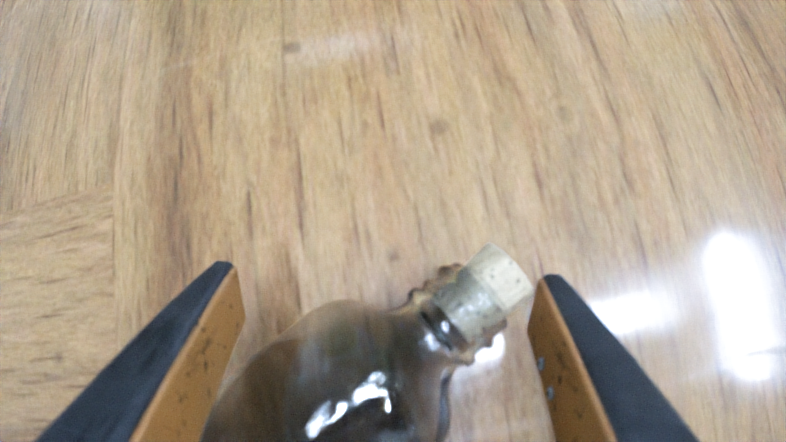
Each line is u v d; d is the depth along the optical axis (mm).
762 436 98
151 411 56
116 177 133
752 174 117
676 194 117
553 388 78
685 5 133
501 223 120
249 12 145
